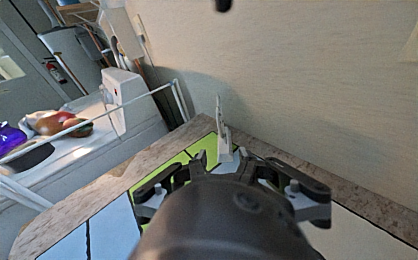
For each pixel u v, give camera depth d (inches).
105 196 12.96
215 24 11.19
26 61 67.09
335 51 6.71
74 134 19.34
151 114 20.48
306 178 3.81
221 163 12.88
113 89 21.56
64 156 17.91
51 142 21.73
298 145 11.05
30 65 68.23
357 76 6.58
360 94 6.81
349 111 7.48
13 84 67.04
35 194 14.38
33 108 73.79
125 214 11.08
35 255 10.20
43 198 15.00
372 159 7.79
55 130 20.50
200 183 2.41
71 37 58.49
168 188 4.97
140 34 23.52
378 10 5.26
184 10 13.04
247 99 12.71
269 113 11.62
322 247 7.21
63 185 16.74
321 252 7.08
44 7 56.36
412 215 7.41
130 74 19.60
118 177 14.56
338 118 8.03
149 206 3.86
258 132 13.86
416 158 6.47
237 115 15.03
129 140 19.79
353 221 7.73
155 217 2.17
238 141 14.67
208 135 16.53
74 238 10.50
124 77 18.76
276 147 12.94
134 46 26.37
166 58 21.13
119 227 10.38
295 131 10.61
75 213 12.24
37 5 63.68
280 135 11.92
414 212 7.48
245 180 3.54
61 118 20.81
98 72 67.91
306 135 10.09
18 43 63.63
